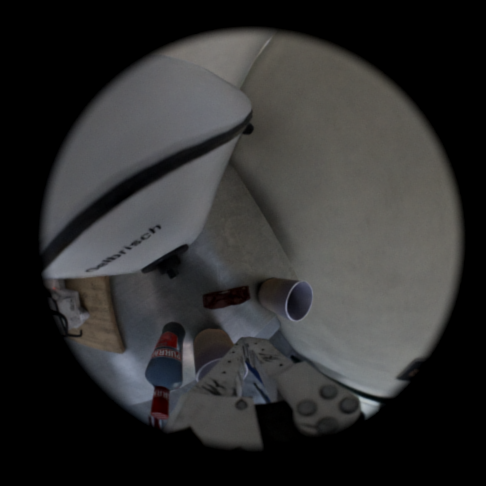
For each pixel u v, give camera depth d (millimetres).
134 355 84
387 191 105
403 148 51
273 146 226
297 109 135
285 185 266
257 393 727
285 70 79
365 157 109
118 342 72
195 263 188
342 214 193
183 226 79
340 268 247
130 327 102
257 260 245
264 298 197
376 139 78
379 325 175
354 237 190
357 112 72
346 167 144
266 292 198
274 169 263
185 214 66
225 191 244
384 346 154
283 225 340
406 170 63
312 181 210
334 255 248
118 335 80
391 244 127
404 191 80
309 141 165
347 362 355
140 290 131
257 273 239
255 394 712
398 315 123
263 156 263
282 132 189
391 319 141
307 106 119
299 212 276
